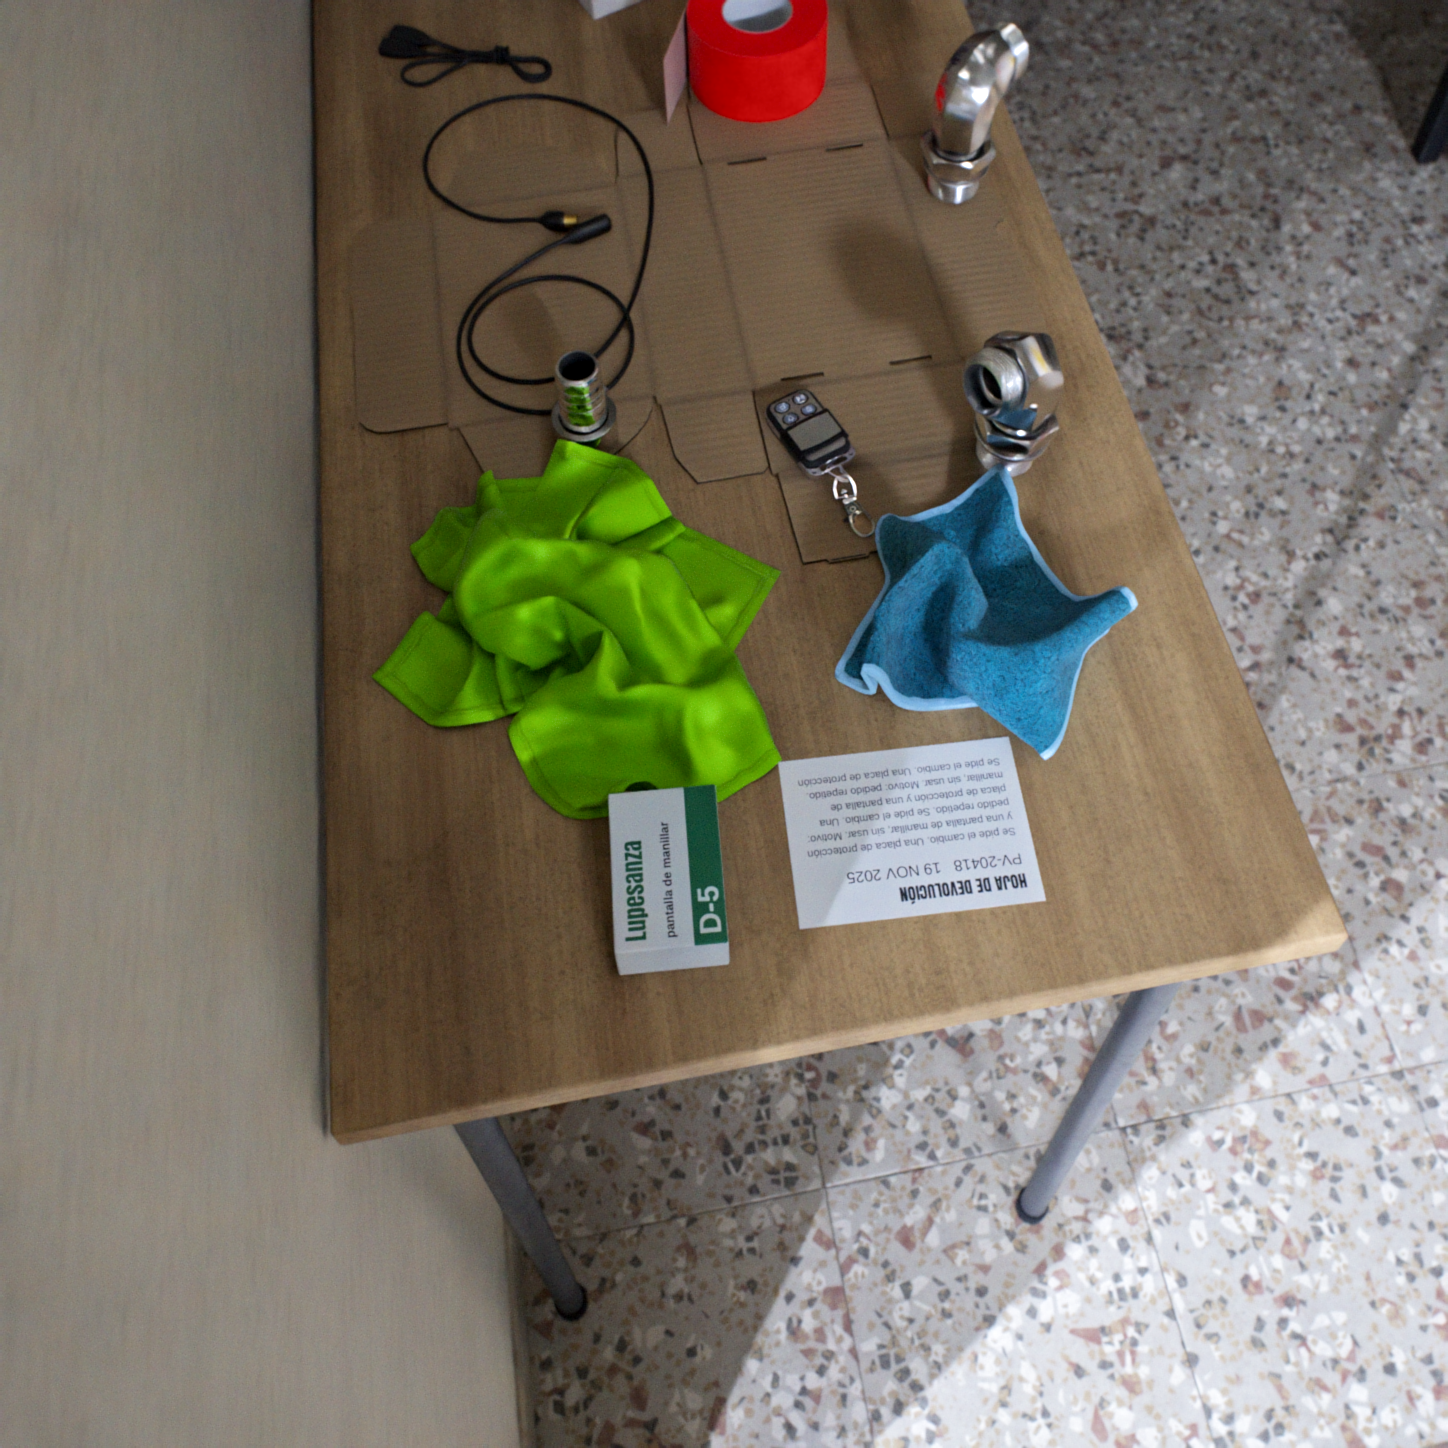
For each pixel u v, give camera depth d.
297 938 0.770
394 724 0.888
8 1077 0.416
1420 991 1.585
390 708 0.894
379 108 1.204
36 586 0.488
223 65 0.900
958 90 1.051
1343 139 2.340
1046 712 0.857
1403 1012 1.573
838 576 0.942
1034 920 0.813
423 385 1.033
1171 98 2.402
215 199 0.827
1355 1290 1.426
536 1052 0.778
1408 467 1.977
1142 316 2.137
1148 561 0.944
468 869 0.836
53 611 0.500
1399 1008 1.576
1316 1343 1.401
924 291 1.075
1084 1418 1.370
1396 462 1.982
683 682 0.893
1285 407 2.038
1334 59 2.450
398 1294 0.891
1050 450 0.995
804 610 0.928
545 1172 1.499
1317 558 1.898
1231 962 0.804
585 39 1.249
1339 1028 1.565
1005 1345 1.405
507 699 0.890
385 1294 0.856
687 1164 1.501
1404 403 2.038
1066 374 1.033
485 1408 1.148
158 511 0.635
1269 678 1.802
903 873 0.829
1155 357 2.093
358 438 1.012
